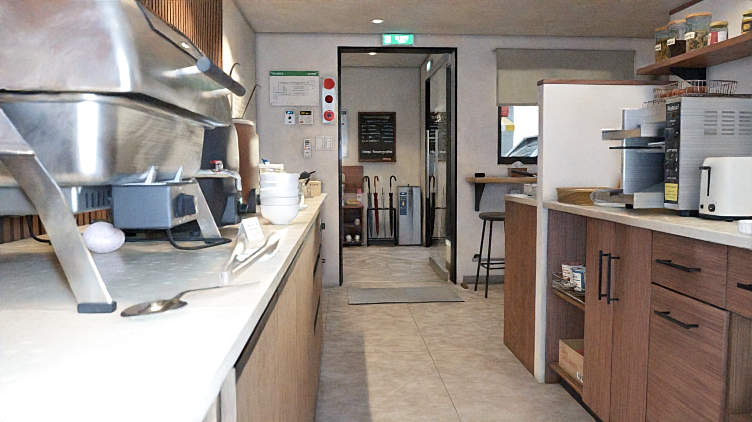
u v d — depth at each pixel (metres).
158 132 0.911
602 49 5.353
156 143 0.907
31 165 0.660
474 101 5.312
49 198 0.663
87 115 0.712
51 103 0.704
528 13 4.527
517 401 2.690
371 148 8.256
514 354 3.346
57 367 0.488
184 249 1.163
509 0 4.171
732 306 1.479
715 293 1.549
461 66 5.284
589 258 2.368
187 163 1.101
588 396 2.379
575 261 2.869
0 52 0.667
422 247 7.906
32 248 1.223
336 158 5.270
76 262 0.670
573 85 2.831
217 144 1.425
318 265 2.973
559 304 2.878
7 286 0.825
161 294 0.776
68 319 0.645
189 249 1.176
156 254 1.137
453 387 2.871
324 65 5.209
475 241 5.397
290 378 1.418
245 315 0.666
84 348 0.541
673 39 2.582
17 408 0.402
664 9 4.376
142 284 0.843
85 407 0.406
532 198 3.102
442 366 3.177
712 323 1.562
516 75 5.257
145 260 1.063
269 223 1.766
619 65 5.308
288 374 1.370
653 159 2.330
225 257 1.098
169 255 1.124
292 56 5.187
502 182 4.992
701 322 1.612
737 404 1.520
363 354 3.389
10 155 0.500
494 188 5.375
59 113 0.706
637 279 1.974
